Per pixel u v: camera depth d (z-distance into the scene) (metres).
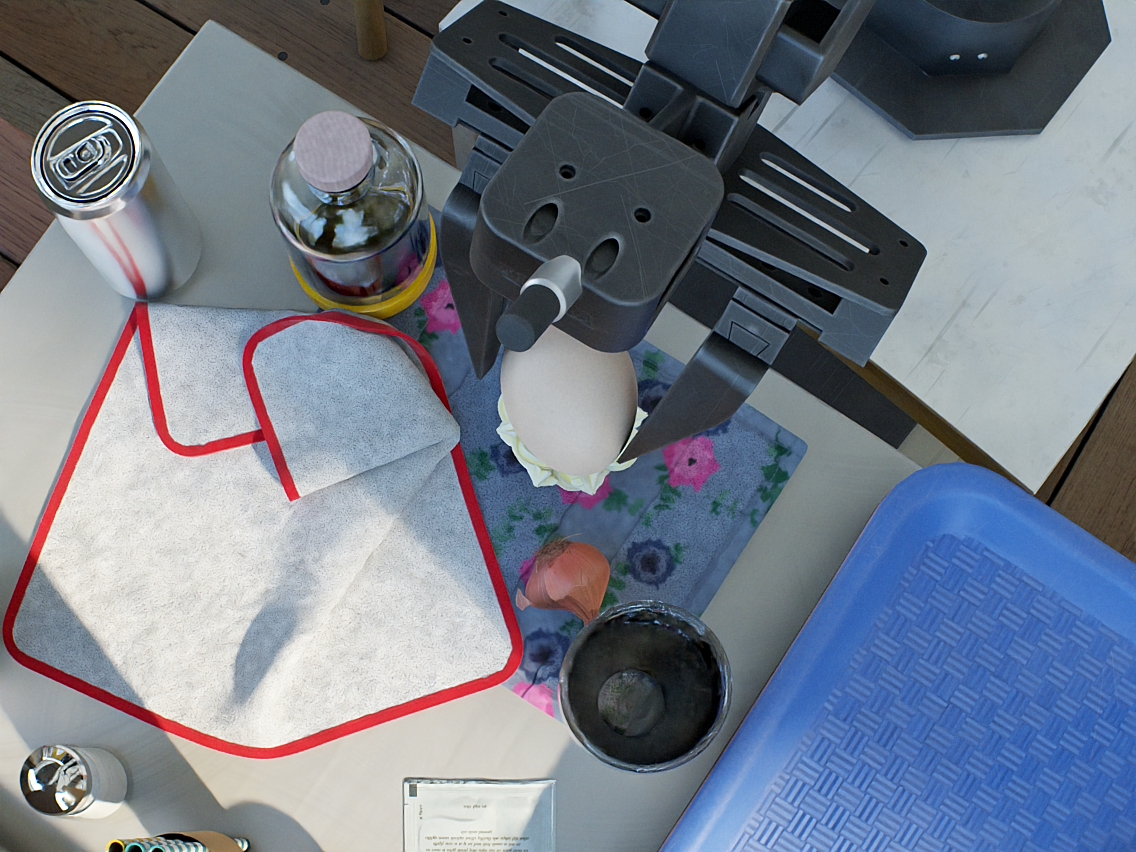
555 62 0.486
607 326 0.388
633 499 0.861
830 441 0.870
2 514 0.860
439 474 0.861
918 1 0.970
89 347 0.880
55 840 0.823
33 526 0.859
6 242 1.365
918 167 1.028
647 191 0.390
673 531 0.857
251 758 0.834
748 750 0.796
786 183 0.481
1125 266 1.015
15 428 0.870
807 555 0.857
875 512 0.823
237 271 0.889
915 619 0.831
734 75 0.423
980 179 1.026
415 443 0.848
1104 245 1.017
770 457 0.866
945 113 1.026
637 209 0.389
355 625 0.846
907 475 0.867
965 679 0.824
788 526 0.861
